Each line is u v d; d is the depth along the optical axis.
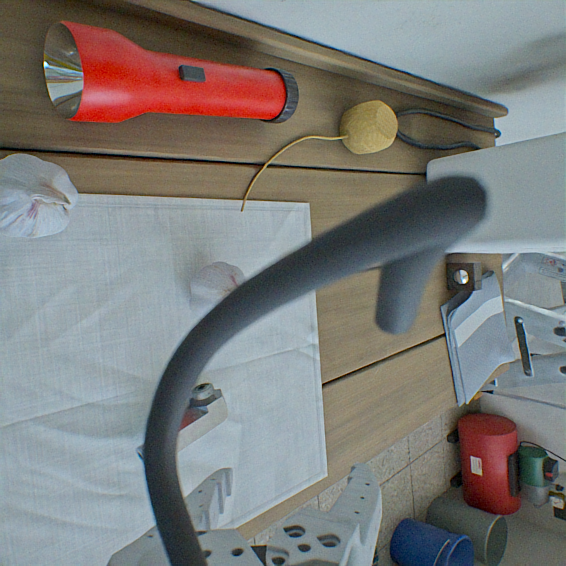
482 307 0.688
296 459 0.425
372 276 0.508
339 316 0.470
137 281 0.319
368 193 0.503
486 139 0.710
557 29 0.440
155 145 0.330
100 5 0.298
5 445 0.264
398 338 0.543
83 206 0.294
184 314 0.344
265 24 0.378
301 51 0.403
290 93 0.359
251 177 0.390
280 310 0.411
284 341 0.414
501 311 0.711
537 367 1.294
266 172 0.402
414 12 0.380
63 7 0.287
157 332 0.329
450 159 0.540
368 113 0.434
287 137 0.419
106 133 0.306
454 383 0.638
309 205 0.439
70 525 0.288
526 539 2.151
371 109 0.435
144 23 0.324
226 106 0.327
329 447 0.458
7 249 0.265
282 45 0.388
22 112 0.272
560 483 2.138
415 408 0.569
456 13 0.388
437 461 2.205
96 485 0.299
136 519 0.318
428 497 2.147
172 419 0.057
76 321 0.291
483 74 0.555
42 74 0.279
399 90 0.536
